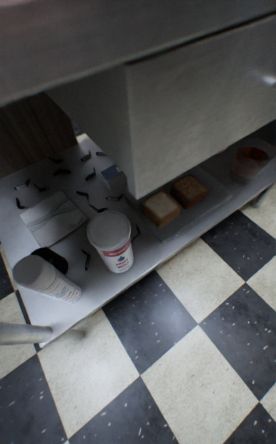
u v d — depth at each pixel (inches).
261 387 26.93
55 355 29.91
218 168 31.63
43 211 28.09
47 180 31.90
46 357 29.83
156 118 5.94
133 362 29.03
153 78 4.93
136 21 3.72
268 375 27.57
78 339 28.83
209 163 32.31
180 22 4.20
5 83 3.25
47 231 26.29
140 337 30.67
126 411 26.25
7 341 13.95
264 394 26.54
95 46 3.62
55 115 31.80
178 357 29.11
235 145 34.37
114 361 29.20
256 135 36.75
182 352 29.41
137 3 3.53
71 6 3.06
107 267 23.02
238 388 26.98
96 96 7.36
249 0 4.79
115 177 28.49
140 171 7.33
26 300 22.14
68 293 19.11
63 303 21.80
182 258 37.14
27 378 28.58
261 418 25.34
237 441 24.36
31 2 2.80
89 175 31.05
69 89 9.38
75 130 60.17
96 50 3.67
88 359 29.47
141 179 7.74
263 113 9.89
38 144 33.49
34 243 25.92
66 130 34.62
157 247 24.85
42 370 29.01
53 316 21.14
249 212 41.87
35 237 25.77
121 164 8.97
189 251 37.82
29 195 30.37
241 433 24.71
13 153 32.15
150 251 24.60
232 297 33.14
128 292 34.31
